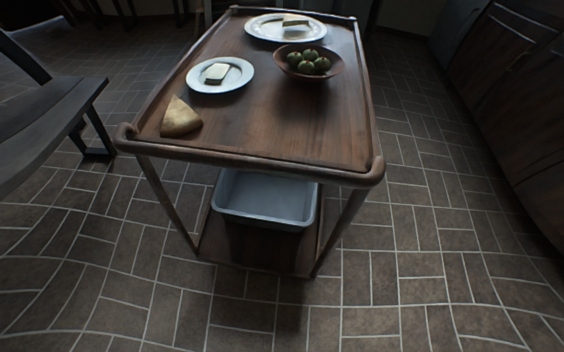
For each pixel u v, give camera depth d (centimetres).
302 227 102.0
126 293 98.3
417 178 144.4
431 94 198.6
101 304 94.1
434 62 238.1
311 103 56.1
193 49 65.8
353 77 63.7
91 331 88.1
